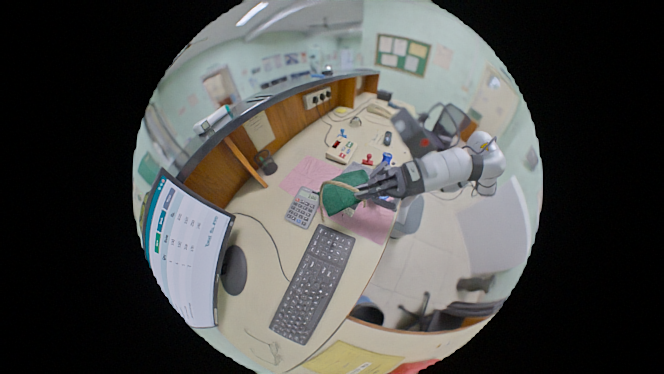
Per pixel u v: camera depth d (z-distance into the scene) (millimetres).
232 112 242
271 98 266
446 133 1097
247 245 325
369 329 177
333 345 140
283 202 423
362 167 469
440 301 538
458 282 582
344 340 155
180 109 984
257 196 437
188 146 176
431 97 1350
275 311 206
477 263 550
